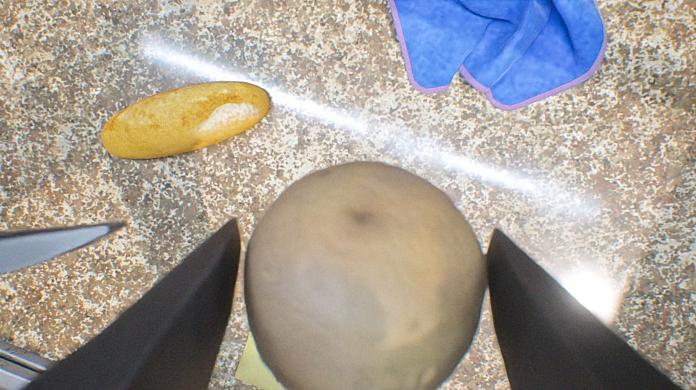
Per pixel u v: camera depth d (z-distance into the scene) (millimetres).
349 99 425
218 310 95
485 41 400
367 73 421
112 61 442
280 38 425
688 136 401
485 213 424
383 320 83
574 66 398
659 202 409
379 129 425
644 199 410
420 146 423
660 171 406
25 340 484
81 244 106
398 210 91
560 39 400
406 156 425
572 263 422
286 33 424
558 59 401
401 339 84
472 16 393
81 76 447
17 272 476
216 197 447
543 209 419
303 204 95
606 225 415
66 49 445
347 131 428
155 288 83
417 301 85
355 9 415
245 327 459
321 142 432
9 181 466
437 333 86
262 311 92
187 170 447
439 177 425
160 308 79
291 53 425
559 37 399
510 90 408
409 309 84
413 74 414
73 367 67
